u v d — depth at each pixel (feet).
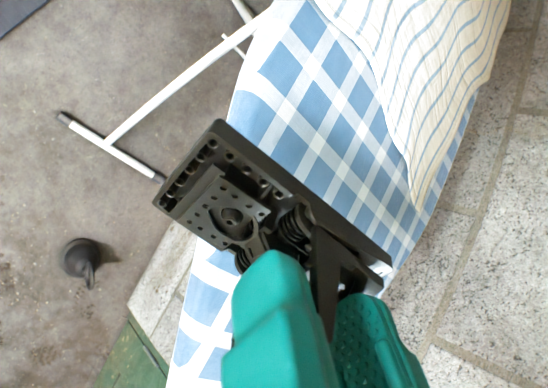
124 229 3.554
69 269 3.079
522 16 2.130
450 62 1.420
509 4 1.858
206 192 0.405
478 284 1.636
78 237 3.259
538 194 1.618
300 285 0.322
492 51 1.747
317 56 0.918
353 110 1.057
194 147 0.400
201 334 0.870
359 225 1.203
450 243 1.834
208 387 0.920
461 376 1.478
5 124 2.646
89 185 3.236
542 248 1.496
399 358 0.338
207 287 0.858
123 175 3.435
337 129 1.027
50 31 2.705
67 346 3.361
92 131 3.149
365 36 1.014
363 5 0.987
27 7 2.501
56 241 3.126
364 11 0.993
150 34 3.284
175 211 0.439
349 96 1.032
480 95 2.112
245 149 0.400
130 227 3.592
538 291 1.426
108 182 3.351
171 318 3.081
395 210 1.344
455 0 1.364
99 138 3.135
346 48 0.983
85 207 3.251
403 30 1.146
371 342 0.372
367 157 1.151
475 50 1.587
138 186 3.560
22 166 2.808
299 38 0.866
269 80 0.836
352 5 0.957
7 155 2.707
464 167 1.979
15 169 2.774
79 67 2.941
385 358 0.336
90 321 3.486
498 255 1.632
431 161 1.457
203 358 0.887
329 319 0.332
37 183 2.920
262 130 0.855
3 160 2.693
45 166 2.938
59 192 3.065
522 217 1.629
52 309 3.203
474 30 1.546
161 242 3.808
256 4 3.961
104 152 3.265
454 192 1.954
